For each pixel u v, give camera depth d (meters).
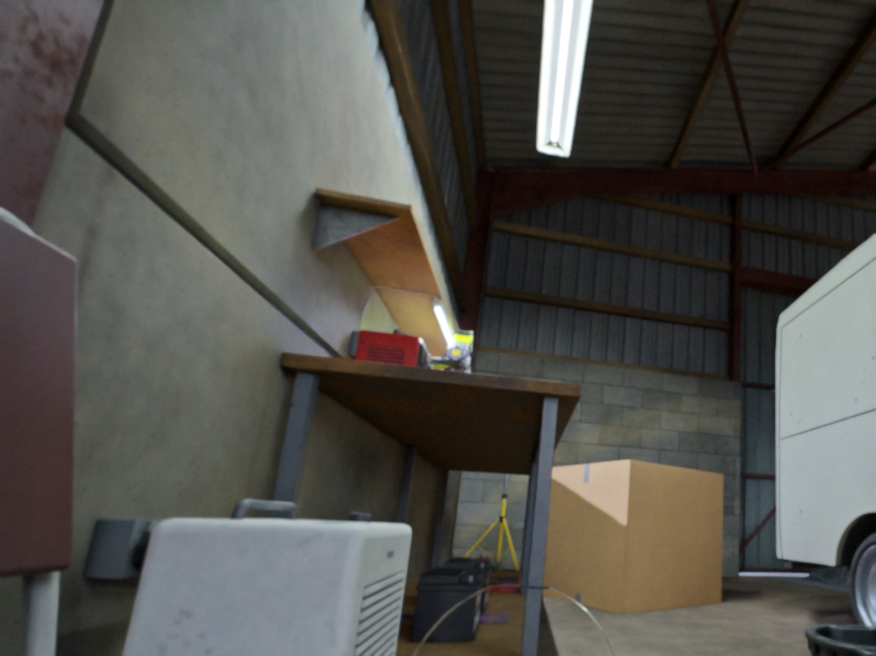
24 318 0.524
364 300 1.828
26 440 0.512
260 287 1.161
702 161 6.509
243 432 1.133
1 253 0.507
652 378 5.836
